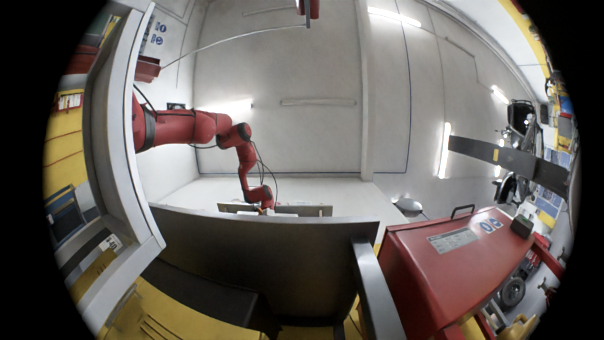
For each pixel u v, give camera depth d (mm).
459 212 3030
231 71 2149
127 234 132
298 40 1990
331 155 2632
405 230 363
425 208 2960
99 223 120
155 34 769
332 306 474
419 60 1977
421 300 179
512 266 101
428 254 263
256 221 344
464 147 1717
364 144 2398
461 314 100
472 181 2734
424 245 294
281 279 413
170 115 300
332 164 2681
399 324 130
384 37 1889
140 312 92
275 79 2231
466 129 2334
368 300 184
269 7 1641
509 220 248
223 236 364
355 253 294
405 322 196
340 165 2684
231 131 697
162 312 131
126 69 69
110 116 69
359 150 2595
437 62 1929
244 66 2132
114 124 80
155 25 652
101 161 114
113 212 156
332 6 1698
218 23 1733
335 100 2271
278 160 2671
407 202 1636
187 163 2374
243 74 2182
